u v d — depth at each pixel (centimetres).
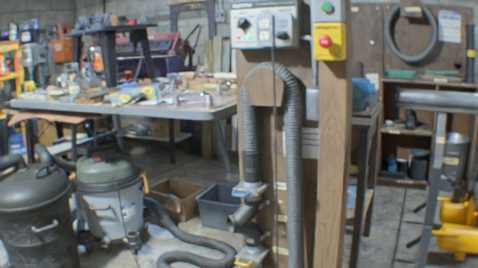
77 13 449.8
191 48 382.1
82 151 250.8
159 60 247.3
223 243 207.9
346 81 112.6
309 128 131.0
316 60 119.1
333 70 113.5
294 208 129.8
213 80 188.7
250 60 135.2
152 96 165.5
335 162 120.1
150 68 226.2
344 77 112.4
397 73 282.5
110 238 202.0
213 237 226.8
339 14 102.3
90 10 437.4
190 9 368.4
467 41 236.2
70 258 171.6
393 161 293.1
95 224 199.8
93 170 192.6
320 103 117.9
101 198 194.1
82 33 211.7
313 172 134.1
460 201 198.5
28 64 238.5
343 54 106.9
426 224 122.4
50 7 411.7
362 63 306.5
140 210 213.7
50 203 156.2
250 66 135.8
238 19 126.7
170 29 384.3
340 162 119.3
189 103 152.2
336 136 118.0
